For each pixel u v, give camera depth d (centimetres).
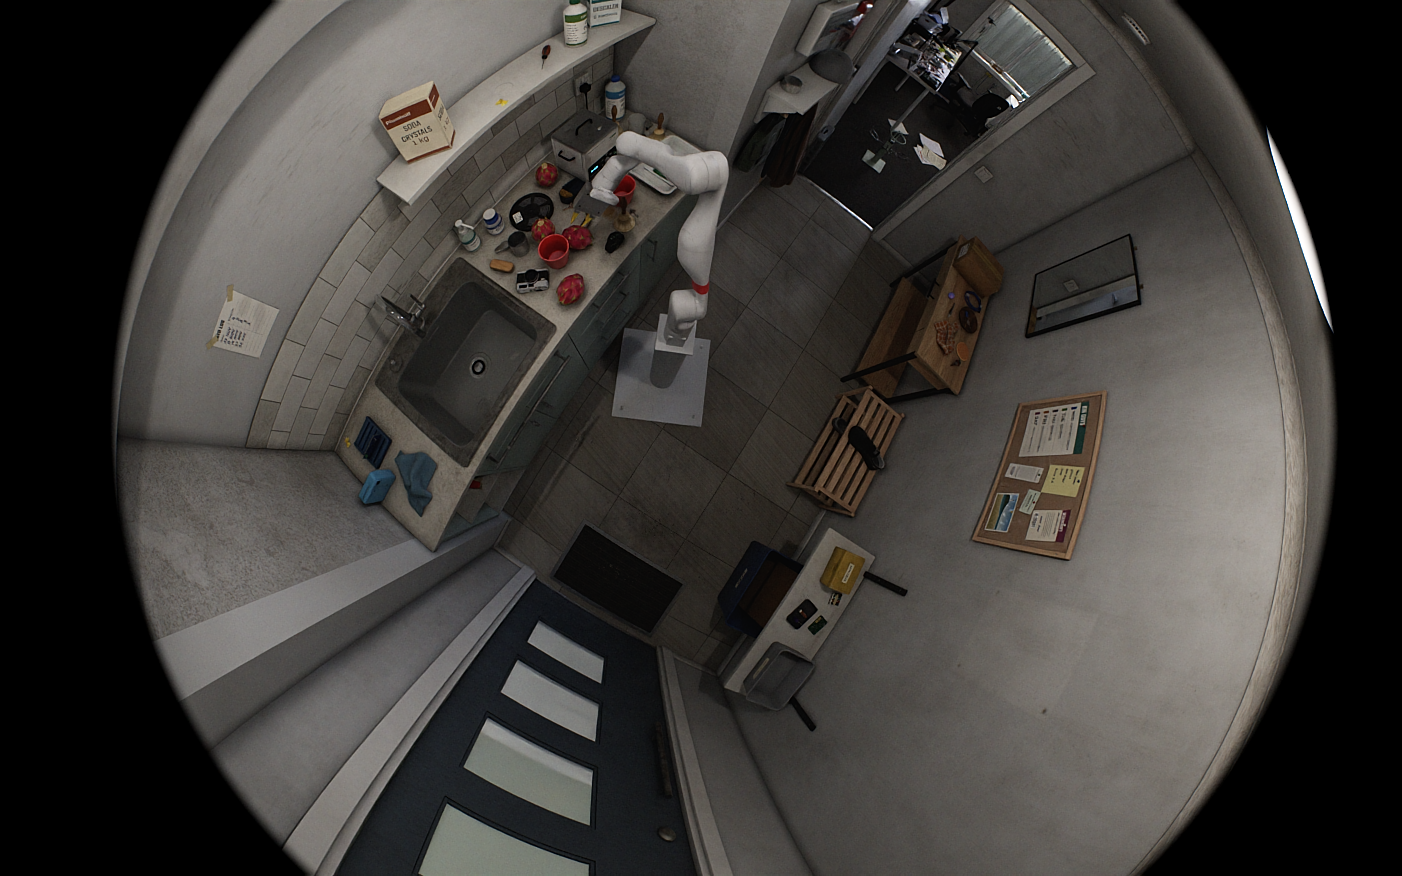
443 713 64.4
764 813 90.0
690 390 218.8
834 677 130.1
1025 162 129.4
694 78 103.1
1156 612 39.0
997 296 176.4
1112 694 37.9
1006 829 33.5
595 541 200.8
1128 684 35.4
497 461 121.5
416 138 54.4
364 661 55.3
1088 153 94.8
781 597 194.2
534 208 119.3
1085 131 86.4
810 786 94.5
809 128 158.1
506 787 55.8
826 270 247.4
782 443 230.1
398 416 103.9
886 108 287.6
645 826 66.1
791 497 228.8
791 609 149.2
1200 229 44.1
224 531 25.4
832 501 221.8
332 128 33.6
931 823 51.4
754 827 80.1
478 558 159.5
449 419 125.3
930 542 134.7
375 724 41.5
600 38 75.4
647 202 130.4
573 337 137.3
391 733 42.4
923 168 286.8
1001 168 143.8
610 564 201.5
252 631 20.1
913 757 75.2
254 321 39.2
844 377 237.6
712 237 85.8
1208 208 37.0
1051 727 47.2
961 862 33.6
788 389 233.6
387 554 81.4
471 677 87.1
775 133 136.8
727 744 132.4
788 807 92.4
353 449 97.6
